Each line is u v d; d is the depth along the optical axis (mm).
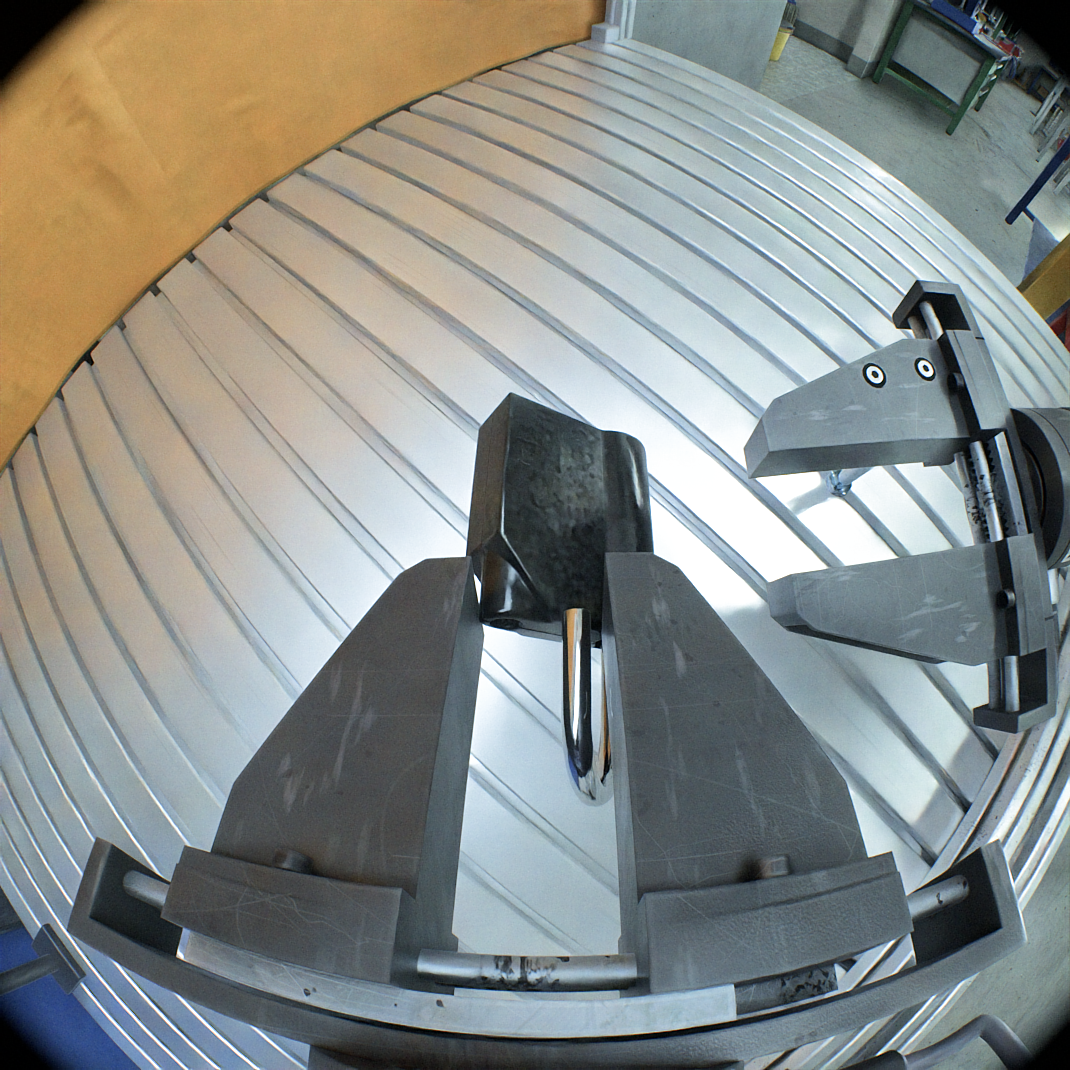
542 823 271
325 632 285
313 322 336
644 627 93
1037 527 106
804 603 119
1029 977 731
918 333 138
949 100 1663
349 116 379
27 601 286
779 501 303
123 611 286
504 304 336
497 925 245
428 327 332
